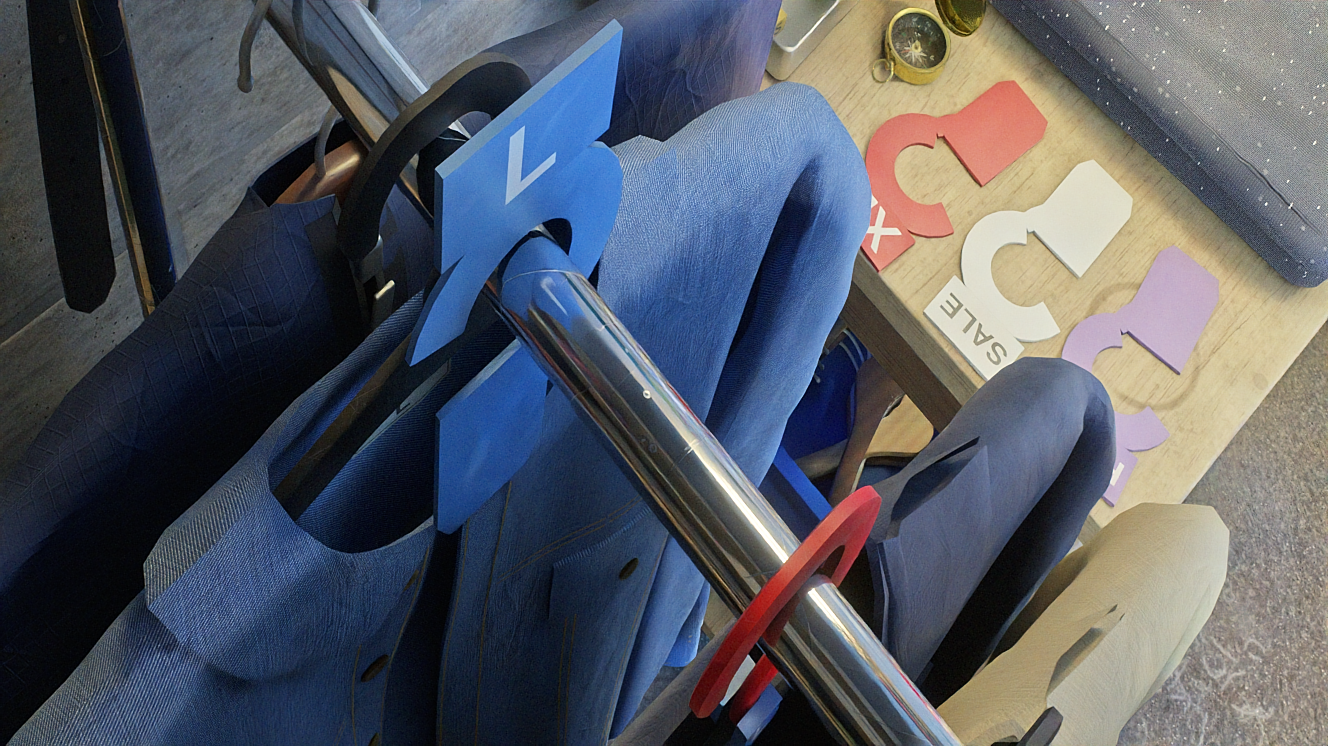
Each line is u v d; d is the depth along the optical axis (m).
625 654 0.983
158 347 0.544
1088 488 0.721
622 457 0.445
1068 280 1.125
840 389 1.857
